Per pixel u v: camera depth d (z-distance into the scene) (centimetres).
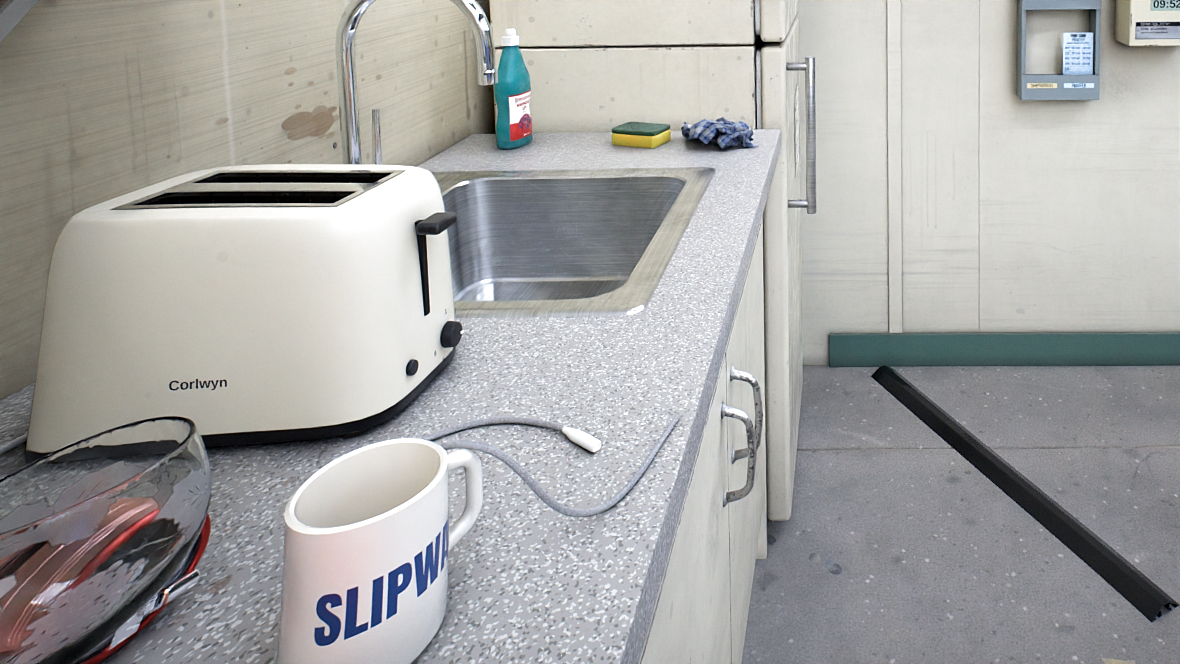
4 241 82.4
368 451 54.9
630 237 143.1
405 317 75.1
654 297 97.4
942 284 254.3
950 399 238.3
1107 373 251.4
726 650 121.3
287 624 49.1
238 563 60.0
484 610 54.2
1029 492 197.1
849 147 250.3
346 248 70.6
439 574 52.3
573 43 175.0
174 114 98.0
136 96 93.2
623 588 55.5
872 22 246.8
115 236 70.5
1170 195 251.9
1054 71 248.3
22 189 83.2
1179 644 160.2
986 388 243.7
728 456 124.0
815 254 253.4
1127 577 172.3
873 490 201.1
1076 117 249.6
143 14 94.1
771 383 182.1
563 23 174.6
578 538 59.9
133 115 92.9
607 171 145.1
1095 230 252.9
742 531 139.8
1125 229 252.9
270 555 60.2
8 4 77.3
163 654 55.0
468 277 140.4
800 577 175.1
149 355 70.7
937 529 188.3
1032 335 254.6
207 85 102.7
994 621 164.2
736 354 133.3
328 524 53.5
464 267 139.7
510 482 65.9
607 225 143.1
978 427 225.4
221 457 70.8
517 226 143.0
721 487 117.0
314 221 70.3
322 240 70.1
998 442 219.0
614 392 78.1
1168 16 233.7
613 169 145.7
